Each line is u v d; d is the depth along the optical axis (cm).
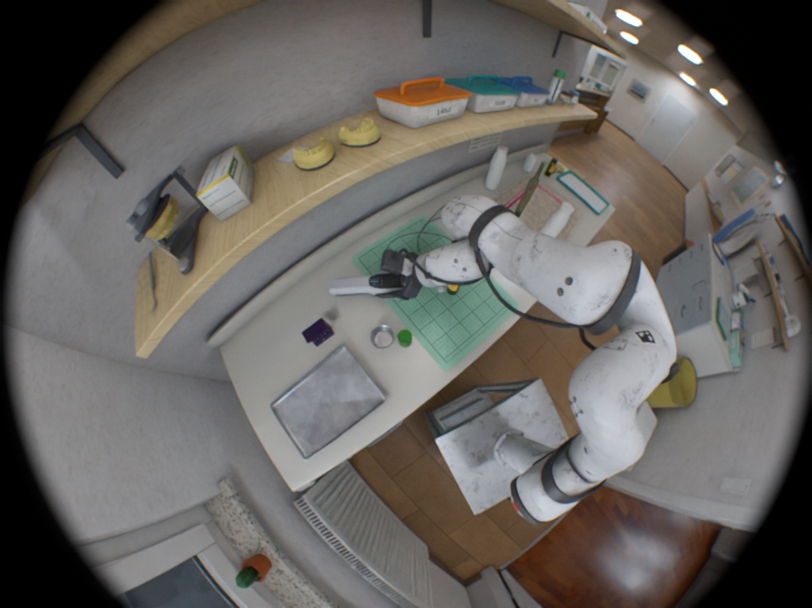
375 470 121.1
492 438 58.0
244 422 72.1
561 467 22.8
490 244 29.2
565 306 19.0
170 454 31.7
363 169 27.4
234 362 55.9
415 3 14.9
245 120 22.7
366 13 14.9
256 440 71.3
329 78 24.9
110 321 22.8
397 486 117.4
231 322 54.4
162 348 41.2
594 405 14.8
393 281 56.6
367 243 68.0
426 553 83.3
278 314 60.7
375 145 29.2
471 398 121.2
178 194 23.3
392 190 63.5
